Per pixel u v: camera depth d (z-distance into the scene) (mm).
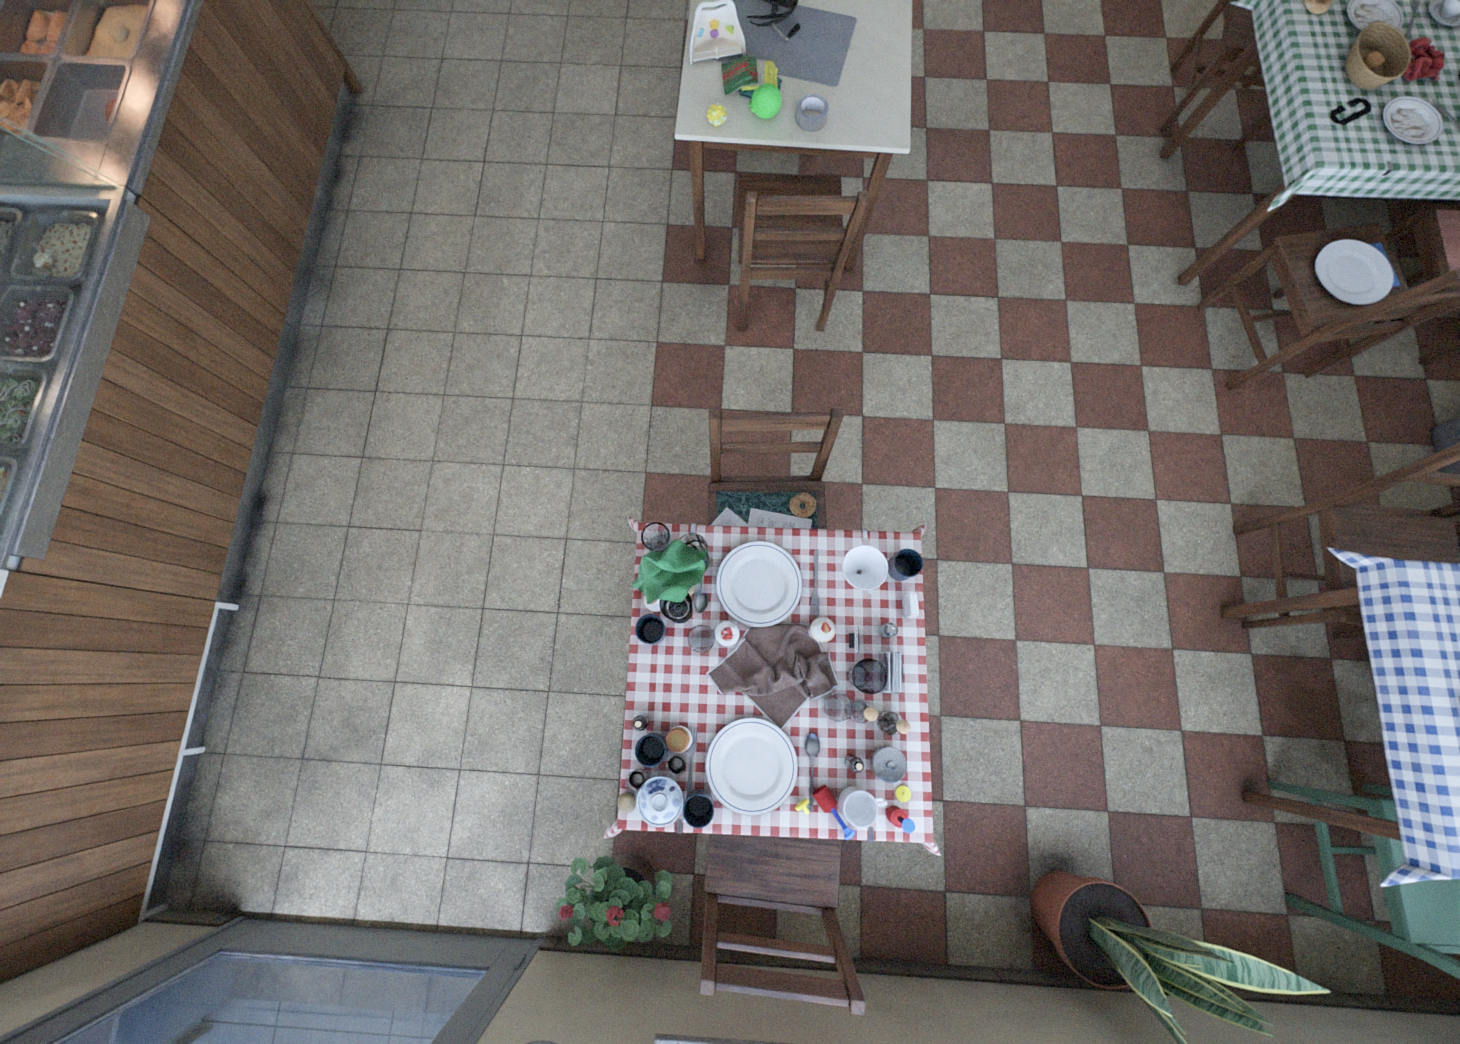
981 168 3060
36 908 1860
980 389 2787
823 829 1684
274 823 2398
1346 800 2087
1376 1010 2133
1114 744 2434
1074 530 2634
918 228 2984
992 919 2297
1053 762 2421
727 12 2176
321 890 2342
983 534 2634
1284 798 2241
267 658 2544
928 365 2817
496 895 2332
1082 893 2084
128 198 2038
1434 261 2422
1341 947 2265
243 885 2349
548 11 3317
